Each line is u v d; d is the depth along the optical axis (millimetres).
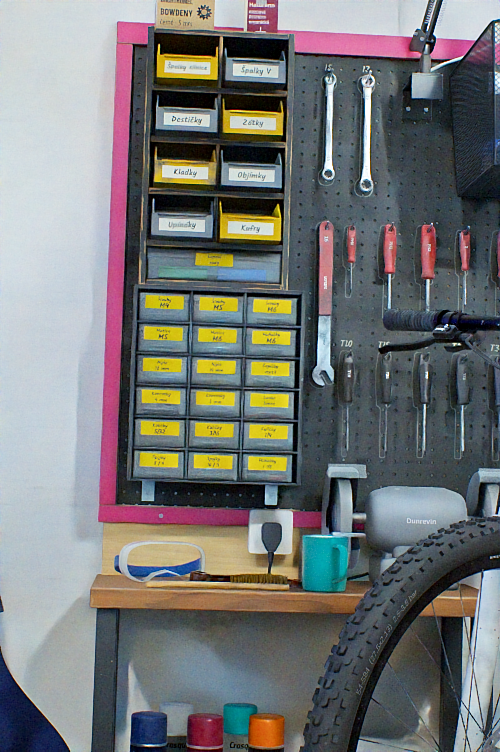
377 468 2824
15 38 2853
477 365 2853
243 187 2669
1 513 2787
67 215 2836
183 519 2776
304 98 2864
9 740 2714
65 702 2772
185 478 2637
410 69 2884
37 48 2855
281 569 2791
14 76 2847
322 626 2817
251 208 2814
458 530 1832
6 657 2769
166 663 2791
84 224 2837
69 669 2776
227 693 2795
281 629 2811
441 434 2838
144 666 2787
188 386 2648
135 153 2832
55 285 2825
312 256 2844
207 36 2728
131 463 2631
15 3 2858
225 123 2663
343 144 2864
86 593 2789
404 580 1756
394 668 2822
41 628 2778
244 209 2827
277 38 2731
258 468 2648
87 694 2776
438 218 2867
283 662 2807
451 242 2866
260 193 2708
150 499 2786
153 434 2638
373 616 1722
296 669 2808
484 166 2642
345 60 2876
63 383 2813
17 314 2816
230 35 2725
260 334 2665
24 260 2824
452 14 2921
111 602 2471
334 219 2852
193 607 2481
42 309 2820
